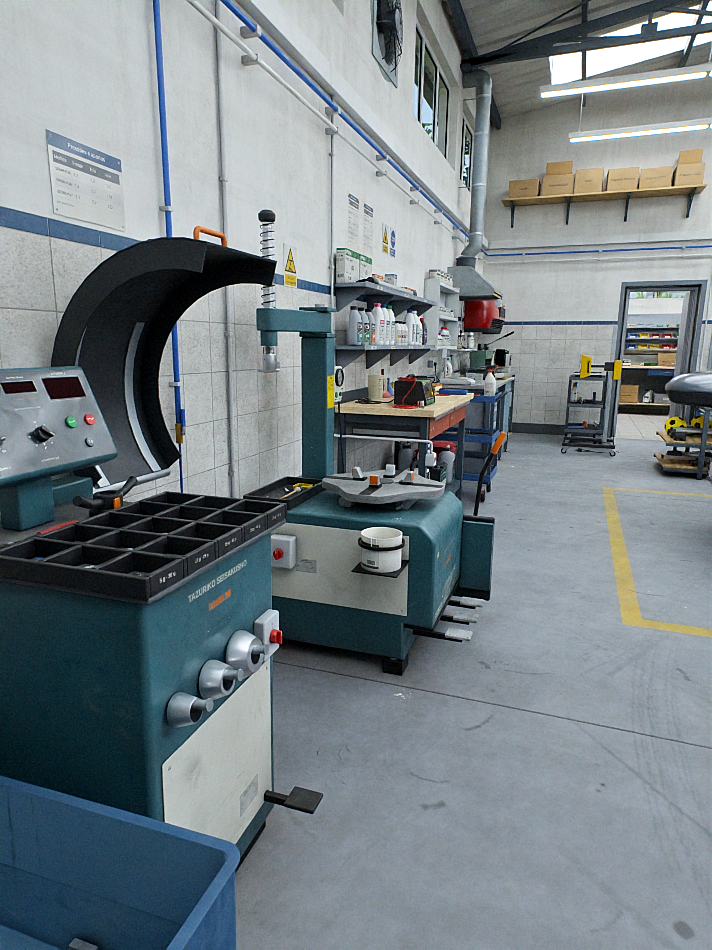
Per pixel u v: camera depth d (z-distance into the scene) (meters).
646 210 8.328
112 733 1.178
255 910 1.473
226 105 2.561
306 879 1.556
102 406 1.961
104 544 1.280
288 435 3.350
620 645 2.775
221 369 2.672
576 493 5.595
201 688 1.282
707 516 4.896
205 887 1.025
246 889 1.527
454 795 1.844
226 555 1.297
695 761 2.018
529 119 8.575
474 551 2.919
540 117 8.528
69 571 1.103
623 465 6.928
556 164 8.278
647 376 12.304
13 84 1.643
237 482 2.875
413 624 2.440
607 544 4.173
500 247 8.935
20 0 1.649
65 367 1.563
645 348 12.057
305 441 3.020
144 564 1.182
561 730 2.160
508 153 8.735
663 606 3.197
